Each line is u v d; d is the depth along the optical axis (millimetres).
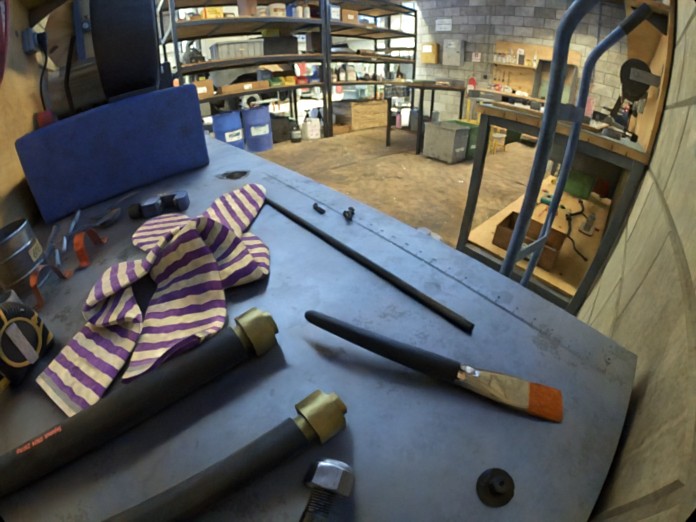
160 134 511
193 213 407
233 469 116
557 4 2928
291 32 3613
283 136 3969
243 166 593
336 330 199
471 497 116
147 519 86
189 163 585
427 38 5202
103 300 226
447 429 152
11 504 63
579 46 3054
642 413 133
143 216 411
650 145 537
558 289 1022
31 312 166
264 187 479
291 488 126
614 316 386
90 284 267
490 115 957
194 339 173
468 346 205
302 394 177
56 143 367
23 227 232
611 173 1512
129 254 318
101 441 121
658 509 54
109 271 248
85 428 115
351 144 3700
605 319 437
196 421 155
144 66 456
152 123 488
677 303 161
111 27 346
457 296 251
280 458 126
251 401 171
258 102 5175
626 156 617
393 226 358
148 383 148
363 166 2880
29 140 323
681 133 278
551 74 314
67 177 410
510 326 217
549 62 3589
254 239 325
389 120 3397
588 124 741
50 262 306
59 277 276
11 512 58
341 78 3770
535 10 3276
